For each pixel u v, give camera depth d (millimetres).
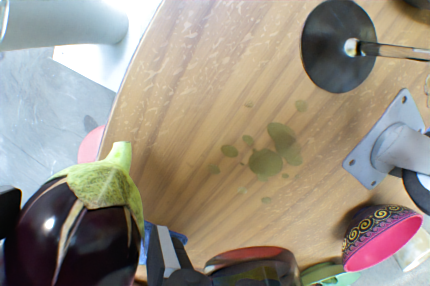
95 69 617
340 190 167
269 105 126
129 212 78
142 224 82
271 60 112
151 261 61
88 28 358
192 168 153
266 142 141
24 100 678
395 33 93
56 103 693
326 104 124
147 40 106
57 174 68
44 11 210
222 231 197
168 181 161
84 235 52
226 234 200
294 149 143
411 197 93
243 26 102
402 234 152
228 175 157
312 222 192
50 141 794
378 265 259
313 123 132
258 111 129
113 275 54
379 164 134
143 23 237
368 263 168
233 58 112
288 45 106
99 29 403
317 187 164
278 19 99
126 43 576
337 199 174
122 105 128
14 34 178
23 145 813
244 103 126
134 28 552
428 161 86
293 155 146
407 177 101
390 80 111
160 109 129
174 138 140
